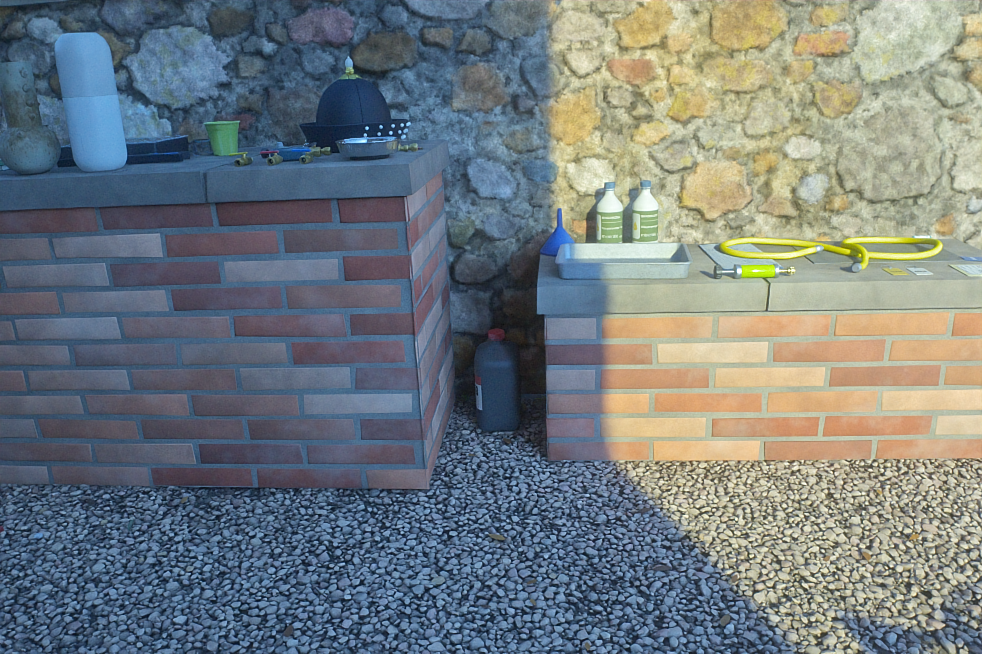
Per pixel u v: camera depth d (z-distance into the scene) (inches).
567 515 72.03
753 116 85.61
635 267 74.83
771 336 75.18
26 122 70.95
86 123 69.39
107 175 68.63
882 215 88.04
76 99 68.72
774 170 87.46
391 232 69.07
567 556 65.23
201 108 90.45
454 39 85.83
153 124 91.33
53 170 75.35
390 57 86.81
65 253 72.15
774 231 89.41
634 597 59.40
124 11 87.41
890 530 66.47
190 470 78.32
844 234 88.83
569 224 91.21
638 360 76.97
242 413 75.69
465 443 86.09
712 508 72.01
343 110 76.22
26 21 88.97
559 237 86.54
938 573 60.82
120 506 76.62
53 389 76.73
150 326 73.75
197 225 70.29
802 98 84.76
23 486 80.42
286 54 88.00
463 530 70.02
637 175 88.75
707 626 56.12
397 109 89.05
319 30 86.54
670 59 84.65
